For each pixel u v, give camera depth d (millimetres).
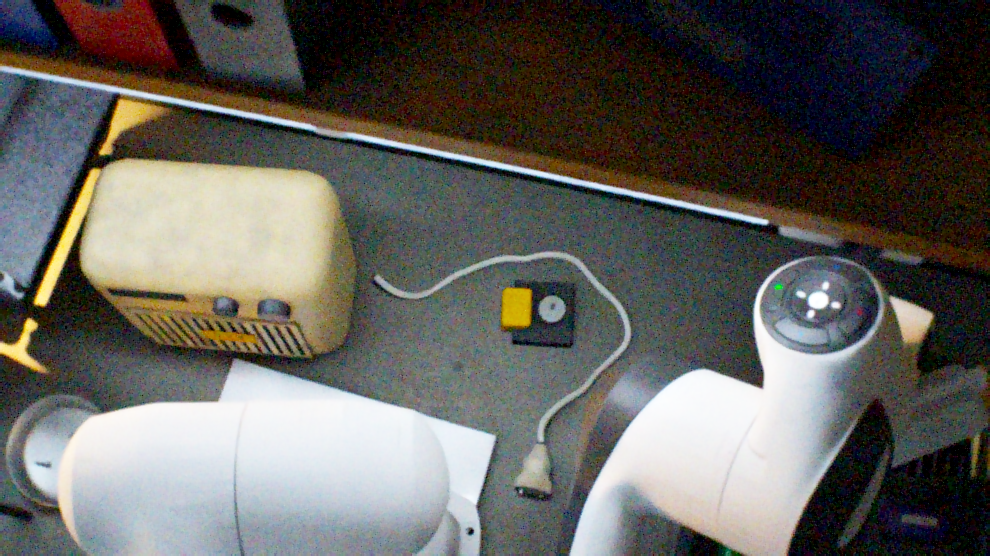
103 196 867
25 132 846
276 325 911
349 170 1126
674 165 473
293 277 848
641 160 474
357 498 623
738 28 445
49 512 999
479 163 1123
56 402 1018
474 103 482
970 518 1005
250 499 620
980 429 752
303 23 448
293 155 1131
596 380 1053
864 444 572
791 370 570
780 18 421
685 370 637
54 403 1019
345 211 1110
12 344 1031
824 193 470
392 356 1058
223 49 457
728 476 585
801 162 475
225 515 620
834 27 405
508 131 478
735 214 484
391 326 1069
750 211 477
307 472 624
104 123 1090
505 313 1043
